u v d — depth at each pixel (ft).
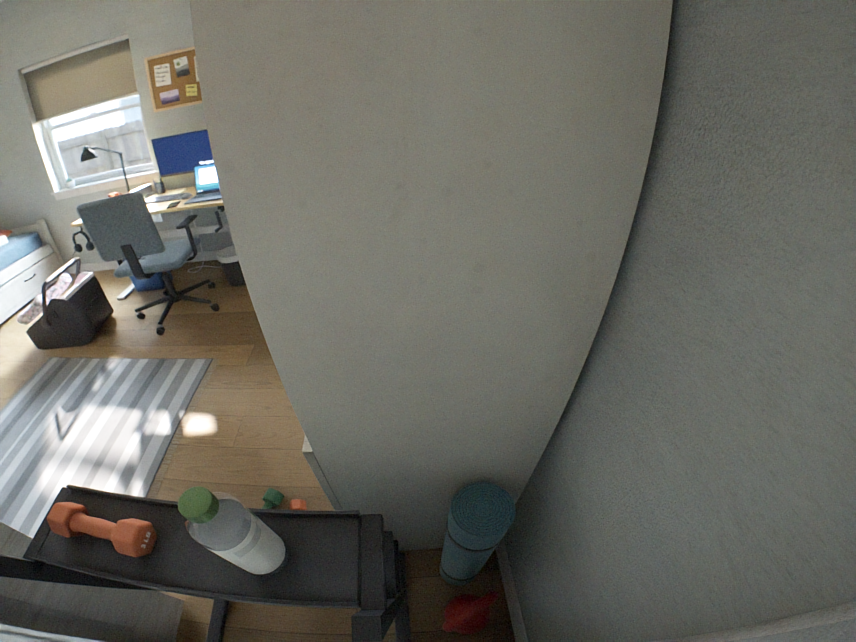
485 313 1.279
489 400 1.590
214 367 5.491
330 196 0.974
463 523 1.731
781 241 0.596
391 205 1.009
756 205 0.652
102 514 1.220
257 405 4.825
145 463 3.709
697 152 0.813
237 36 0.678
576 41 0.752
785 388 0.589
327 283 1.146
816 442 0.490
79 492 1.294
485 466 2.000
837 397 0.458
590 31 0.734
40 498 2.893
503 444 1.855
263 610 2.419
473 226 1.071
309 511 1.378
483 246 1.116
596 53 0.772
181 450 3.997
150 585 0.958
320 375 1.399
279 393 5.061
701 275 0.869
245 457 4.025
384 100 0.829
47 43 4.993
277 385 5.207
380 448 1.767
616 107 0.867
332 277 1.135
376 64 0.770
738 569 0.605
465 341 1.352
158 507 1.324
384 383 1.456
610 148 0.943
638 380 1.187
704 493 0.798
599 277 1.228
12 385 4.540
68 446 3.687
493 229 1.083
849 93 0.365
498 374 1.486
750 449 0.667
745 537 0.616
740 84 0.607
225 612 2.296
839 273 0.461
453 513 1.788
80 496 1.271
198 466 3.819
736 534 0.647
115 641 1.424
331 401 1.503
